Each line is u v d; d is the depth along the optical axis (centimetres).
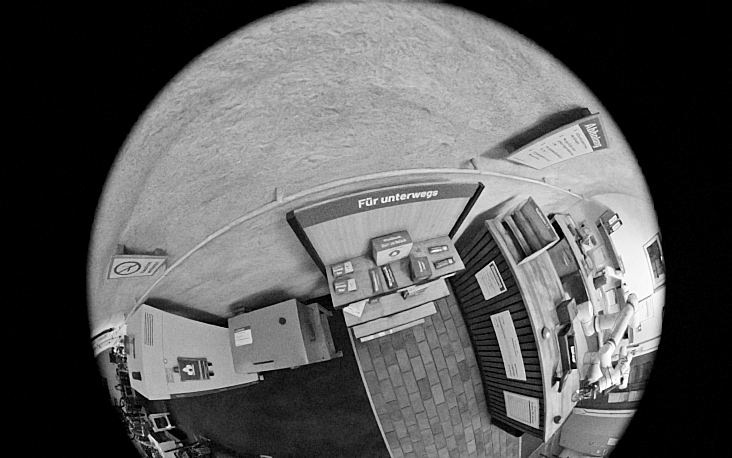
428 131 31.1
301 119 19.4
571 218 115.8
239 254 67.5
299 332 90.2
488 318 123.2
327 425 130.4
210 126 9.0
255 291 121.9
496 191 76.5
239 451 98.0
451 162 48.5
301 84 11.2
